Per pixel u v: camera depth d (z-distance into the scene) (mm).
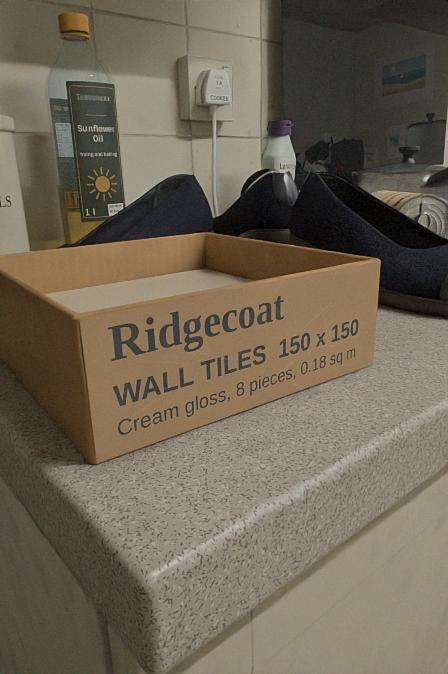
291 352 241
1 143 491
